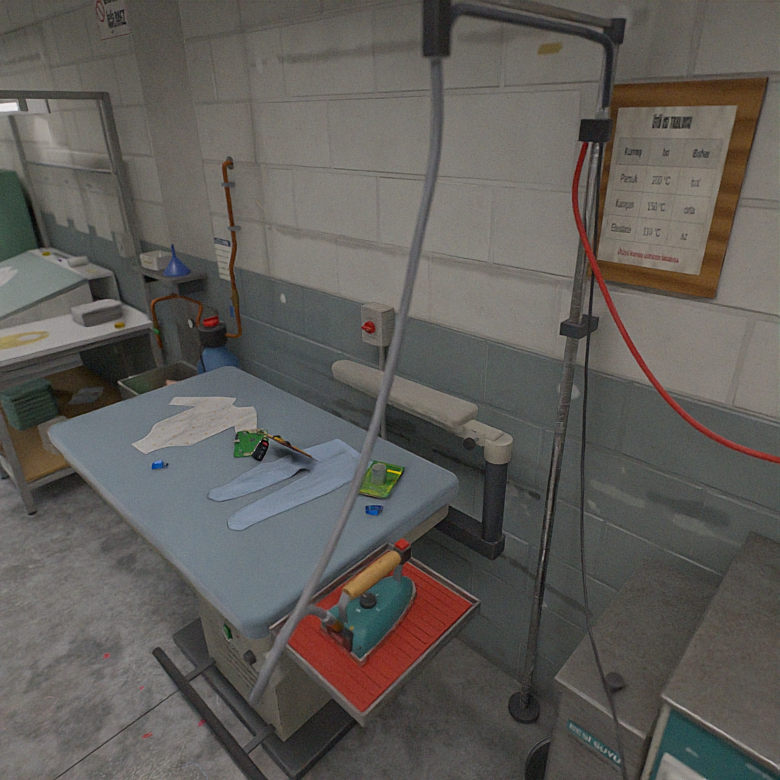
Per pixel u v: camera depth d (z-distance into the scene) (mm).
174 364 2868
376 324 1717
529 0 802
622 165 1125
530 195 1296
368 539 1276
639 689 1014
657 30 1020
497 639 1911
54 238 3730
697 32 983
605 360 1303
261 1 1687
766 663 894
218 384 2028
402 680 974
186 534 1298
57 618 2181
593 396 1354
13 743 1745
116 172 2634
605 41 956
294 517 1349
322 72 1613
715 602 1006
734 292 1073
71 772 1665
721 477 1207
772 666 889
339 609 1012
